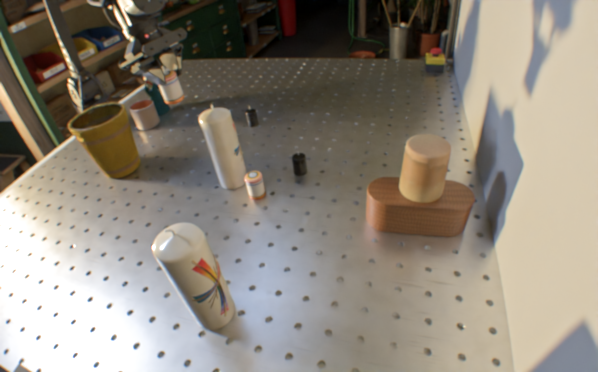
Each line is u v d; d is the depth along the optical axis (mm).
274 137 969
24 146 1825
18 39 1726
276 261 617
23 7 1563
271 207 734
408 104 1051
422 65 1302
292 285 573
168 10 2556
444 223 600
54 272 638
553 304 350
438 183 566
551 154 401
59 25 851
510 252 511
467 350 455
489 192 665
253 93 1233
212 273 455
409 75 1233
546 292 372
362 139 916
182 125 1086
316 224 681
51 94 2011
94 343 512
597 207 289
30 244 709
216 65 1533
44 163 995
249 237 670
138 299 576
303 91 1204
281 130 997
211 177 843
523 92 515
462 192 603
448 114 981
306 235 660
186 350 497
